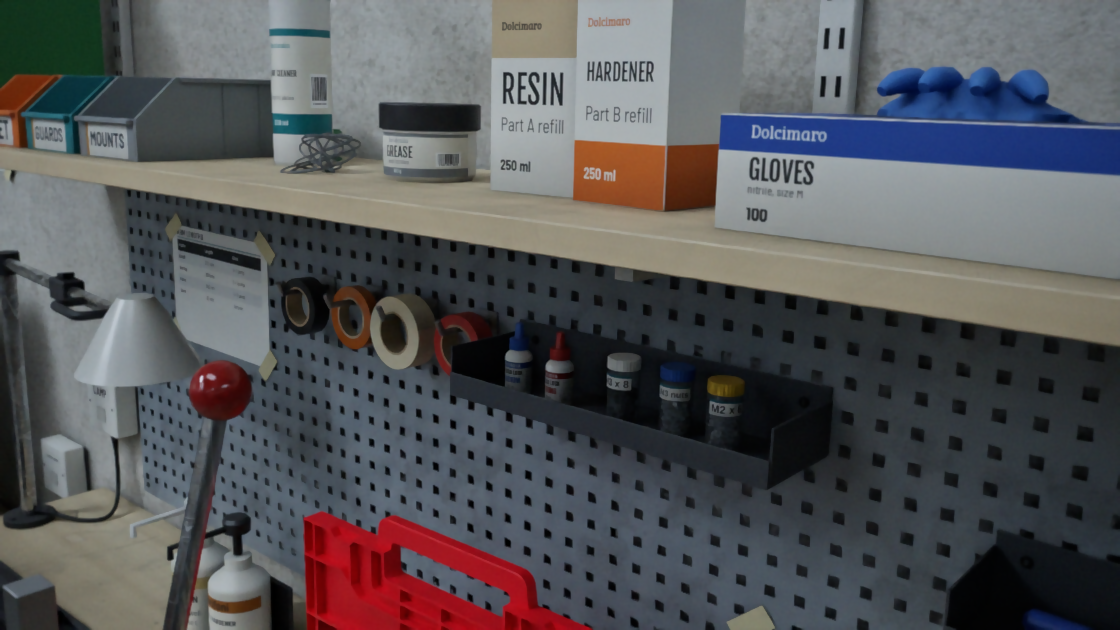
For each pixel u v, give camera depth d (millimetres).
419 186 727
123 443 1519
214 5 1192
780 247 469
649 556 841
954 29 646
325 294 977
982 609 644
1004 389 632
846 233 480
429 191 692
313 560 890
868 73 687
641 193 613
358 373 1067
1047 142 412
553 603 924
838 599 730
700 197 628
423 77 975
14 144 1053
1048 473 622
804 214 494
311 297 1032
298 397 1147
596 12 618
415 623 804
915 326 663
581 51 631
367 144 1045
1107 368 591
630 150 614
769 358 739
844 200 478
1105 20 590
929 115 483
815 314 709
